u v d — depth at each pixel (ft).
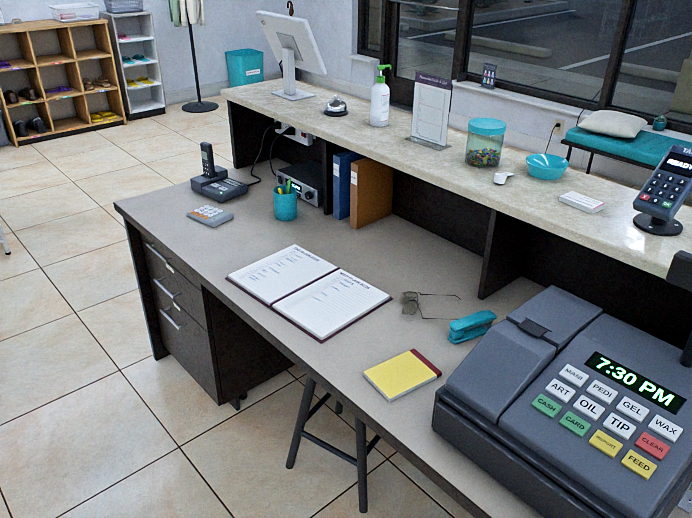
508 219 4.814
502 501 3.339
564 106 14.248
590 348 3.605
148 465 6.513
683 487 3.165
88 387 7.567
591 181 4.784
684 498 3.357
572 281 5.038
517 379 3.464
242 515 5.979
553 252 5.085
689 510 3.289
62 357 8.071
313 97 6.902
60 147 15.273
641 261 3.739
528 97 14.928
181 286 6.530
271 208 6.637
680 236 3.970
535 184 4.718
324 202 6.434
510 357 3.571
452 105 16.823
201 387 7.588
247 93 7.027
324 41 20.131
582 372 3.460
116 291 9.491
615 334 3.703
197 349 6.863
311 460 6.590
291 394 7.493
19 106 15.804
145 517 5.947
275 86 7.326
